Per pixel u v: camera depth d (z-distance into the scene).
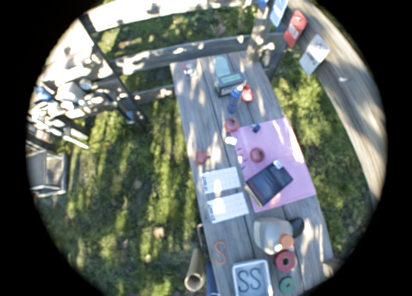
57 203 1.465
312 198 0.709
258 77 0.927
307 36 0.451
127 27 2.271
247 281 0.598
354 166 1.588
